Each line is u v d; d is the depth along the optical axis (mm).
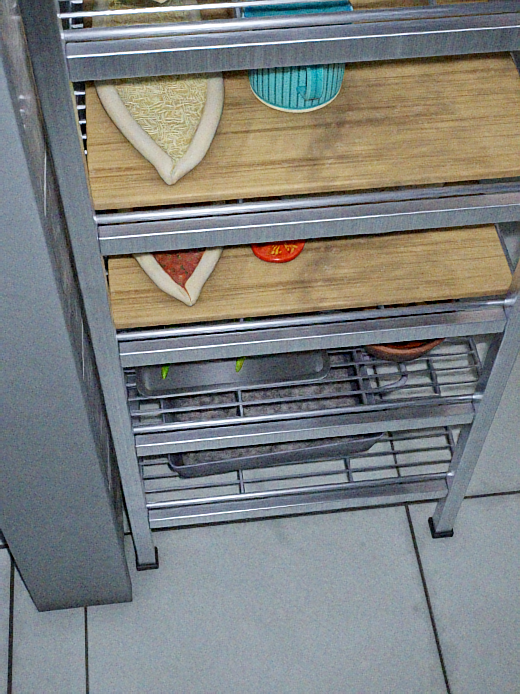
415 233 1127
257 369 1257
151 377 1247
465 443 1289
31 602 1441
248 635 1416
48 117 777
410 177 926
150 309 1059
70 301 1048
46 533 1236
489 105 985
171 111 955
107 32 748
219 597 1449
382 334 1073
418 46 769
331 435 1233
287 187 917
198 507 1374
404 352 1222
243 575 1469
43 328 907
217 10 1071
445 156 941
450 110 980
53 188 985
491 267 1098
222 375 1251
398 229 938
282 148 946
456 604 1446
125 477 1248
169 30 753
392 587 1460
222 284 1080
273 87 954
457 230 1130
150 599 1446
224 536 1505
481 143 952
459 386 1670
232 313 1058
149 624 1424
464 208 927
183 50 746
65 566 1319
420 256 1106
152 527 1377
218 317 1060
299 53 761
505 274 1092
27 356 939
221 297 1069
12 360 941
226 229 910
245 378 1248
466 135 959
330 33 757
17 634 1413
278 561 1482
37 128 902
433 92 995
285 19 759
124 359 1053
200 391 1210
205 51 749
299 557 1486
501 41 775
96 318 985
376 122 969
